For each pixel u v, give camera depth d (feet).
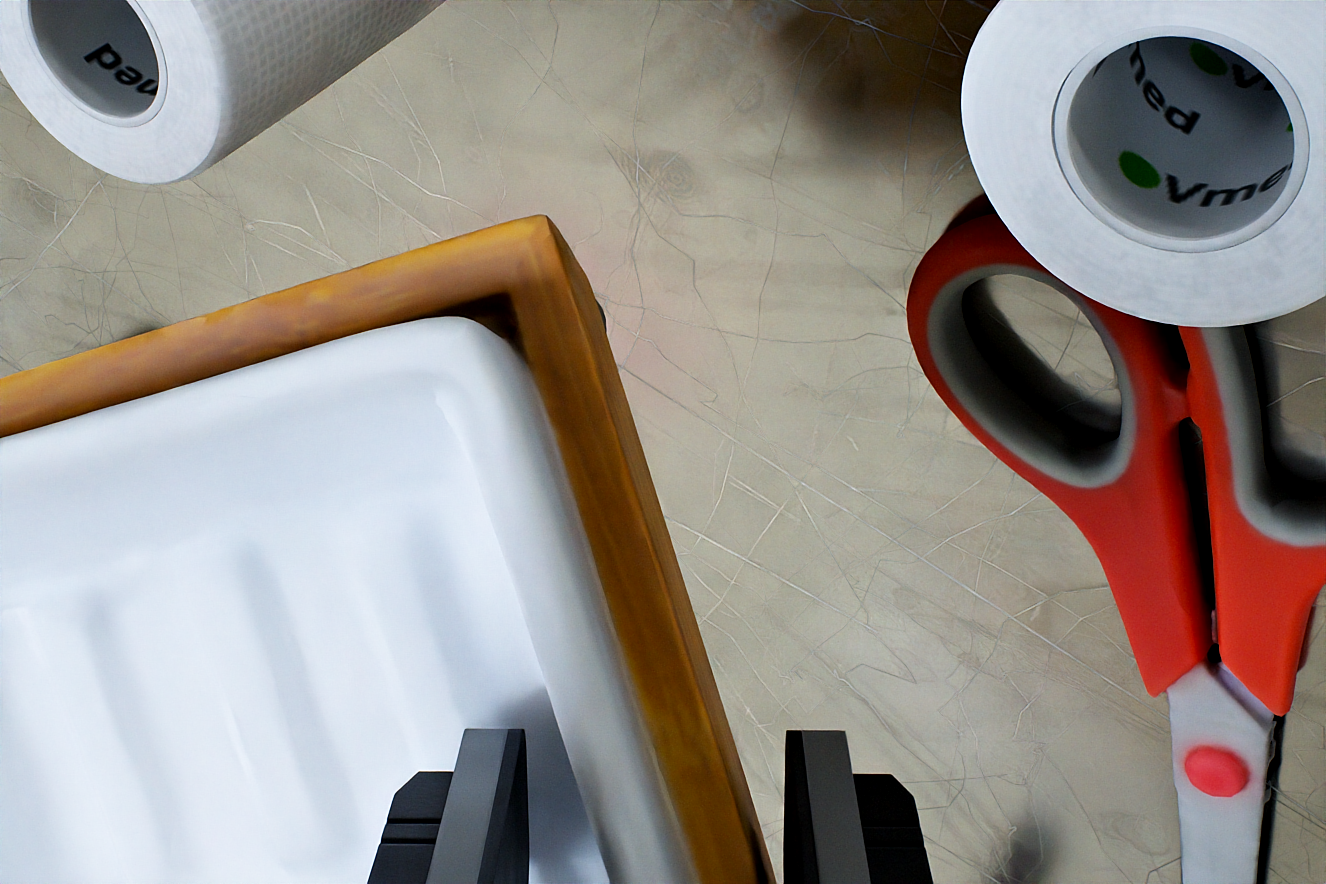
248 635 0.727
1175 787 1.091
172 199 1.226
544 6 0.990
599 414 0.616
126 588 0.751
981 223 0.909
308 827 0.739
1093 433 0.975
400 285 0.629
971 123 0.621
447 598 0.701
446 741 0.709
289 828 0.742
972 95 0.615
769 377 1.062
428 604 0.700
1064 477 0.955
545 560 0.589
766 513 1.125
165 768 0.765
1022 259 0.893
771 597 1.165
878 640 1.141
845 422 1.054
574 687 0.595
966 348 0.961
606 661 0.603
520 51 1.015
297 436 0.631
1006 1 0.591
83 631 0.752
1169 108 0.671
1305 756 1.030
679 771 0.636
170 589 0.744
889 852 0.625
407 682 0.709
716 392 1.089
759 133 0.969
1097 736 1.098
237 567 0.724
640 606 0.626
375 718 0.729
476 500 0.688
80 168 1.253
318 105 1.112
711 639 1.216
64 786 0.787
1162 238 0.611
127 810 0.765
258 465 0.661
